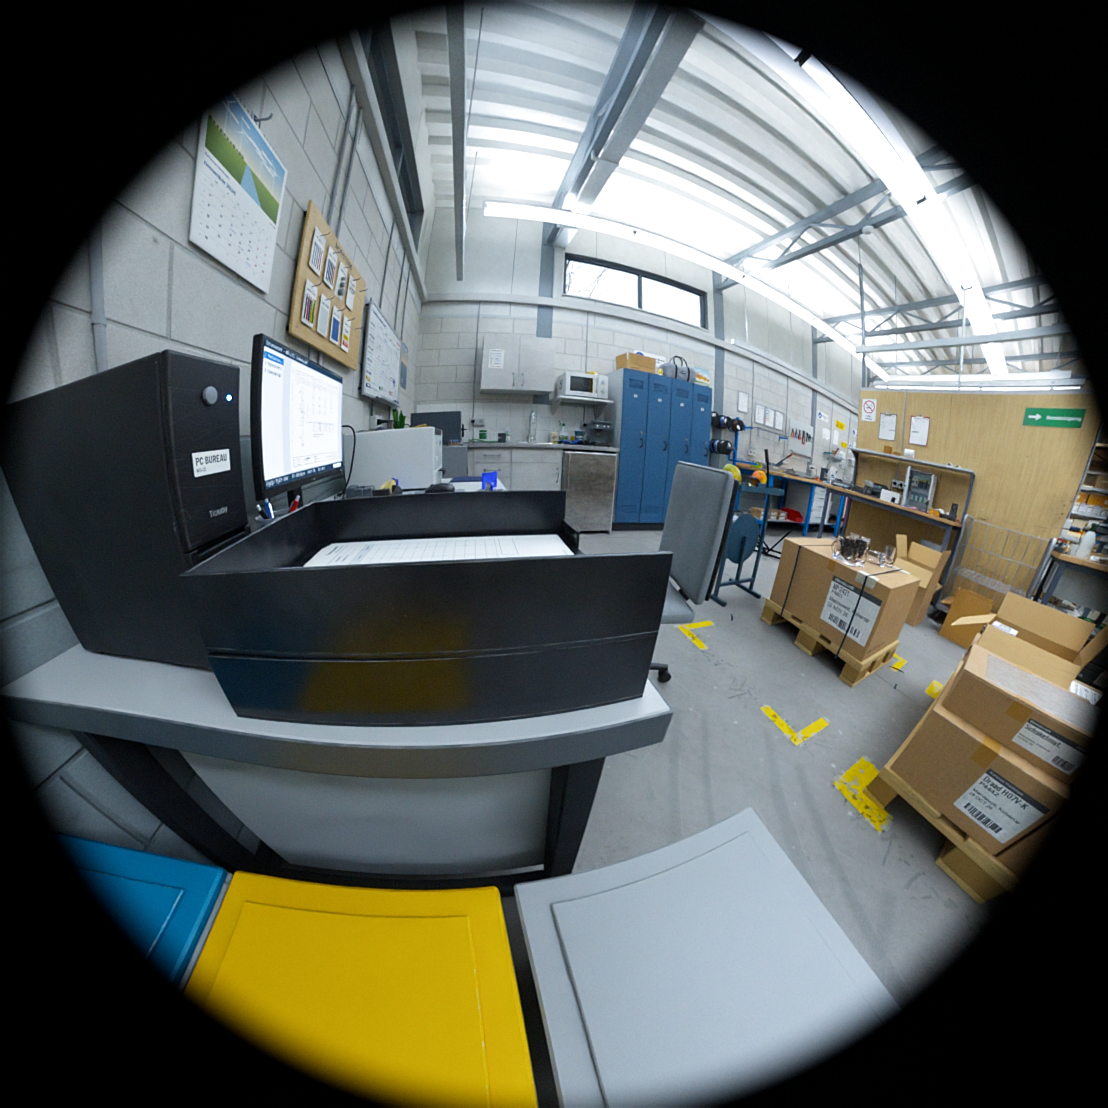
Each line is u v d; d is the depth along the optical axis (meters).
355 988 0.095
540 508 0.435
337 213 0.657
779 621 1.790
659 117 1.054
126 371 0.098
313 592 0.161
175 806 0.211
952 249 0.833
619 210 2.406
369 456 1.135
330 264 0.704
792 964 0.104
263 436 0.432
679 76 0.733
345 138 0.471
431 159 1.505
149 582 0.155
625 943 0.151
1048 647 0.407
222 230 0.269
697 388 3.287
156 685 0.159
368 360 1.415
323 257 0.656
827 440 4.667
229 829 0.337
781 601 1.694
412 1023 0.083
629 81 0.684
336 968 0.103
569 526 0.417
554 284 2.930
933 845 0.370
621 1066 0.067
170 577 0.161
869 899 0.331
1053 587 0.726
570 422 3.631
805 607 1.505
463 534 0.422
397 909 0.168
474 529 0.424
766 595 2.194
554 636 0.207
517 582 0.189
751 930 0.141
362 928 0.139
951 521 1.409
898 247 1.387
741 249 2.619
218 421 0.180
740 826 0.255
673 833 0.676
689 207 2.114
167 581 0.161
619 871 0.226
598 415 3.589
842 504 4.333
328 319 0.846
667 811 0.751
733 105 0.836
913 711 0.875
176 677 0.177
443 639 0.190
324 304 0.769
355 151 0.571
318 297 0.723
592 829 0.712
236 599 0.147
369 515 0.383
